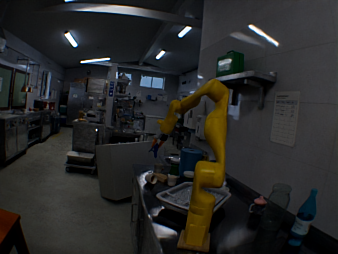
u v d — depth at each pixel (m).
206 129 0.800
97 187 3.085
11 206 1.753
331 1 0.629
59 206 2.194
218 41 1.957
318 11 0.740
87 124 3.995
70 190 2.744
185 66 8.424
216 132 0.767
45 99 6.640
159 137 1.273
